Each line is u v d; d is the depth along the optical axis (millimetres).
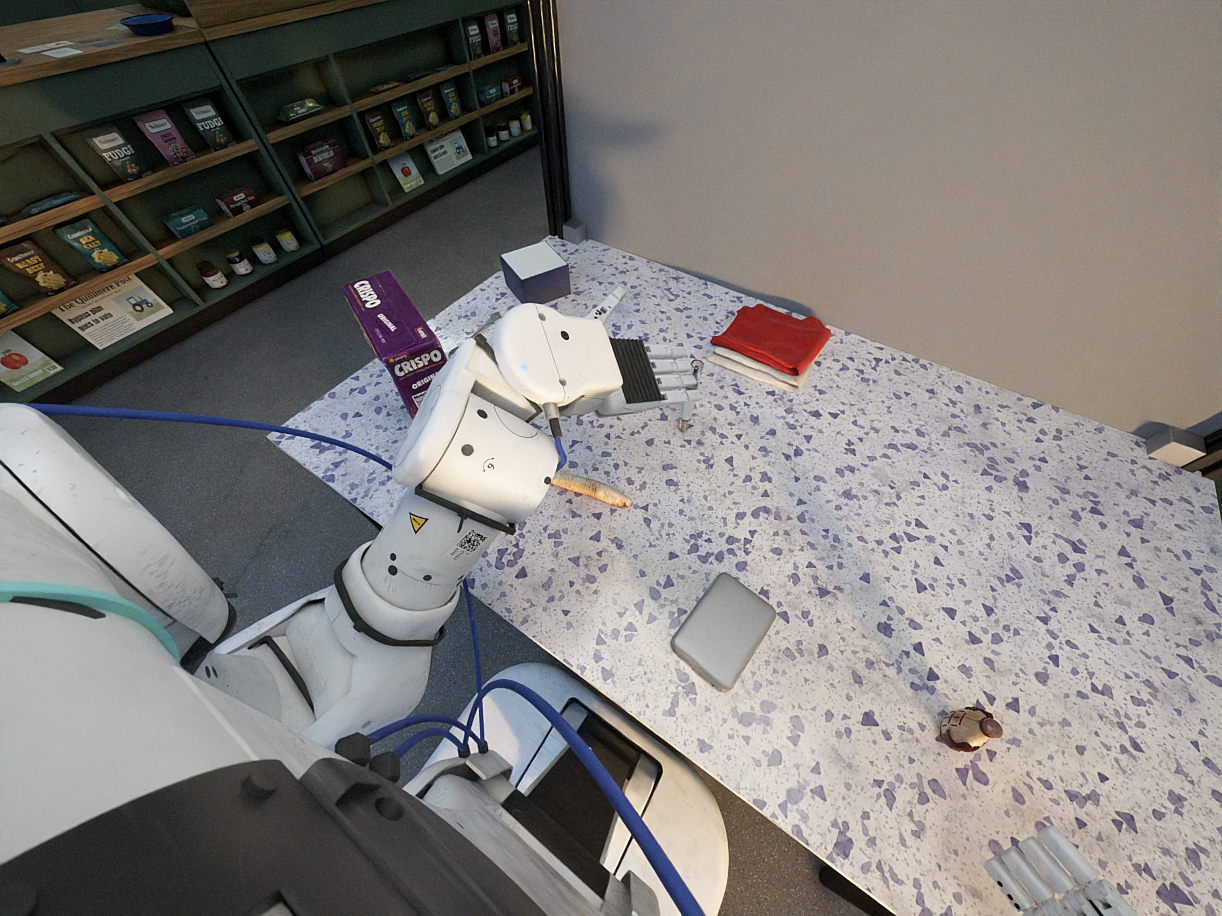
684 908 94
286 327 1974
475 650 433
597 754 690
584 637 491
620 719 778
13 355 1569
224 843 68
